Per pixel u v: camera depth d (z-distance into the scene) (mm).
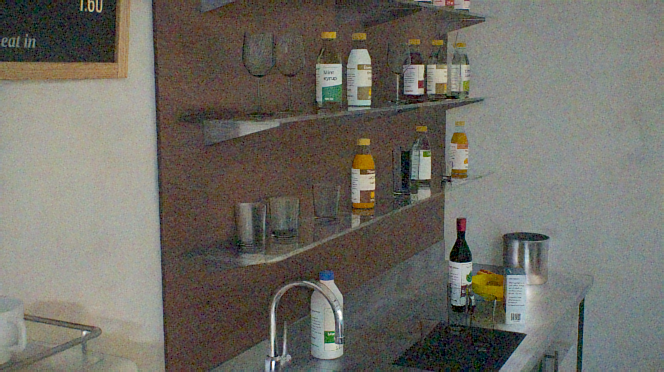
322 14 2383
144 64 1735
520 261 3079
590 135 3185
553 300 2887
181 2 1795
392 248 2974
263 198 2153
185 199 1852
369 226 2778
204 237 1927
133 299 1750
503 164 3354
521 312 2611
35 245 1497
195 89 1860
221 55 1943
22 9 1400
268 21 2121
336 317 1992
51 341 1547
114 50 1619
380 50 2769
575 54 3171
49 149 1513
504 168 3355
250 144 2080
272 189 2191
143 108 1741
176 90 1799
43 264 1518
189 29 1827
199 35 1861
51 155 1519
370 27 2686
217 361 2007
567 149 3232
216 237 1971
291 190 2283
